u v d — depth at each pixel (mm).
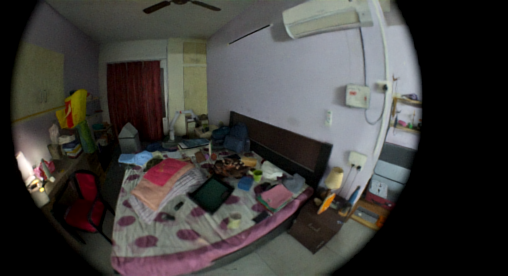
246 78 2209
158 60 3430
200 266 445
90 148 1367
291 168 1323
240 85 2392
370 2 362
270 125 1700
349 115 785
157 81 3366
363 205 537
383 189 446
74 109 1178
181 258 456
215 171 1341
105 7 1258
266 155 1742
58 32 890
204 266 458
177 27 2687
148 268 326
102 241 552
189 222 797
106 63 2699
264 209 898
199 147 2233
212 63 3470
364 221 432
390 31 469
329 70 942
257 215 835
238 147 1962
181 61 3528
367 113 619
